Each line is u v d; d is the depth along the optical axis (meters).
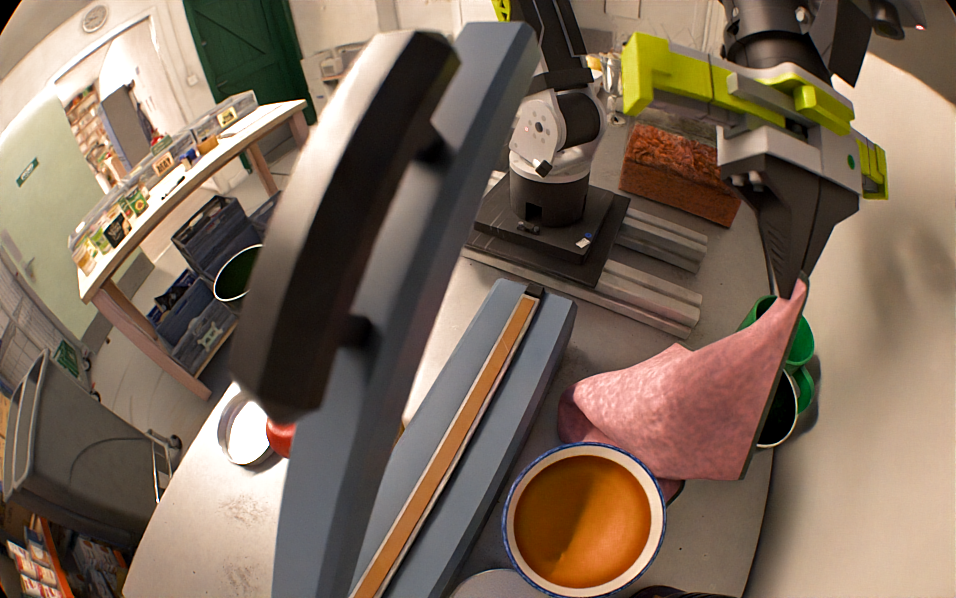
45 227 0.883
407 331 0.098
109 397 1.303
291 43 2.485
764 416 0.147
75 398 0.564
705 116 0.111
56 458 0.360
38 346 0.736
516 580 0.228
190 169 1.008
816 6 0.057
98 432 0.630
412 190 0.100
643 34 0.098
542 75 0.262
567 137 0.295
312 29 2.369
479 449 0.237
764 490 0.238
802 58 0.076
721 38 0.937
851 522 0.115
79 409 0.567
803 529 0.170
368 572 0.178
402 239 0.098
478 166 0.104
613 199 0.444
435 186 0.098
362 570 0.184
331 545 0.094
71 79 1.180
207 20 1.636
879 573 0.055
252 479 0.285
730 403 0.157
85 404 0.611
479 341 0.294
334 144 0.065
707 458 0.179
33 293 0.911
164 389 1.350
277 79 2.735
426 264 0.098
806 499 0.189
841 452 0.167
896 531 0.062
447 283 0.112
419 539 0.199
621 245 0.454
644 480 0.219
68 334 1.318
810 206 0.100
